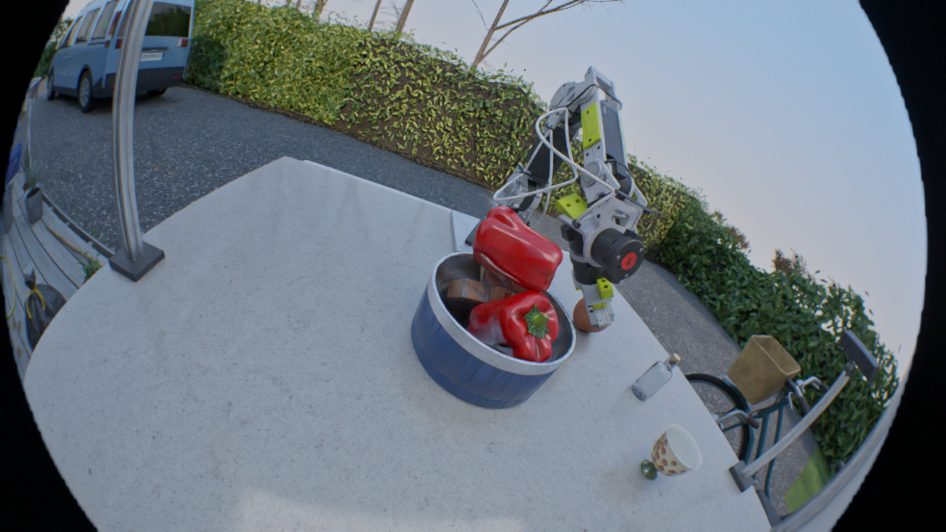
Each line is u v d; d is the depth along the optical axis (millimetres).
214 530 95
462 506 196
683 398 451
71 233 701
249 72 4213
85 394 88
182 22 3337
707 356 2855
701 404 452
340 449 202
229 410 180
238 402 191
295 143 3367
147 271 227
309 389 237
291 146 3215
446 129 5273
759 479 1157
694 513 219
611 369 457
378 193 717
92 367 111
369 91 4677
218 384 192
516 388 285
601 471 267
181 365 183
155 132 2027
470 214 3652
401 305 397
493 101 4823
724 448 345
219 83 4078
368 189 713
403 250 528
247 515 120
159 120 2285
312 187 594
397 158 4650
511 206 636
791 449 1545
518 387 285
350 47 4189
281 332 274
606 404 374
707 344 3213
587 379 411
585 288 454
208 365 200
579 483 247
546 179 608
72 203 802
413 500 188
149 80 2211
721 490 256
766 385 729
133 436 105
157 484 92
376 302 381
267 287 315
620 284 3764
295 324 291
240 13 3646
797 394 544
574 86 479
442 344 291
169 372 170
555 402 346
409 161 4821
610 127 420
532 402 333
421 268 501
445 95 4945
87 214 872
